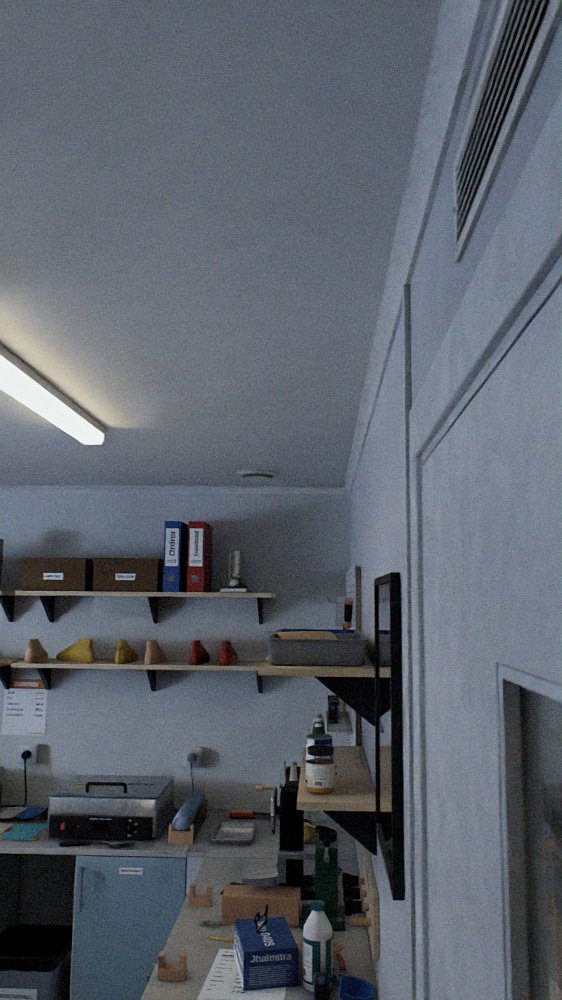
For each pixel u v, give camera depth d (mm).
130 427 2494
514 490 562
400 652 1396
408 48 773
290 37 759
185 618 3709
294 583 3710
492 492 634
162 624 3710
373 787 2028
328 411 2260
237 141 932
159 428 2505
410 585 1199
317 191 1045
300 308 1464
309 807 1877
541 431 494
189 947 2155
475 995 697
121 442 2735
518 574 550
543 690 495
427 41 763
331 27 746
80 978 2926
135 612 3723
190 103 862
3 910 3379
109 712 3665
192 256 1246
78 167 992
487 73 658
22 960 2992
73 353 1745
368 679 1971
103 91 843
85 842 3020
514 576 561
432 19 734
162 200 1072
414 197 1028
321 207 1087
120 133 918
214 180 1020
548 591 478
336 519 3743
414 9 722
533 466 512
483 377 671
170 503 3787
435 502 949
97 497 3807
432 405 915
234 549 3744
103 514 3794
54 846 3021
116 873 2972
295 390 2037
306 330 1583
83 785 3296
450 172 870
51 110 876
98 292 1396
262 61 794
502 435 600
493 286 593
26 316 1518
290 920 2295
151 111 877
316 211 1099
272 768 3599
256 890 2360
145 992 1906
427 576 1018
